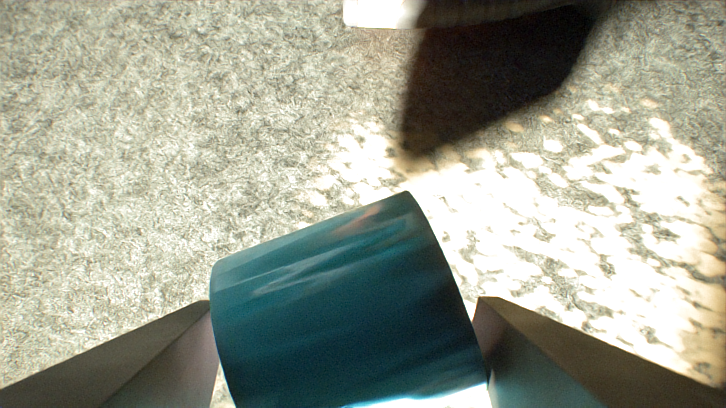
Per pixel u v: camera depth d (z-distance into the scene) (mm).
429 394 105
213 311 104
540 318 101
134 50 227
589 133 208
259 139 210
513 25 226
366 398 101
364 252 105
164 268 193
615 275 188
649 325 182
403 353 99
